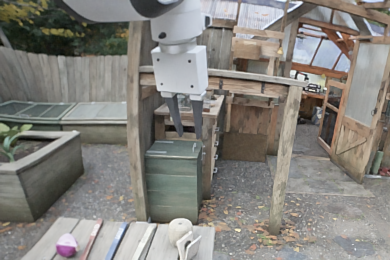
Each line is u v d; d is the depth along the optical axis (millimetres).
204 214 2388
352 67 3676
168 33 353
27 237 1529
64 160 2127
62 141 2078
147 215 1984
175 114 507
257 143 3728
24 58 3029
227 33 3018
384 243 2525
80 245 658
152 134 2245
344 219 2791
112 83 3655
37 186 1710
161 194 2004
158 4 264
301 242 2301
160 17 332
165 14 329
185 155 1931
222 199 2684
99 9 252
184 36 368
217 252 1978
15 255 1362
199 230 866
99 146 3330
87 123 3172
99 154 3097
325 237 2438
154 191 1977
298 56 6261
